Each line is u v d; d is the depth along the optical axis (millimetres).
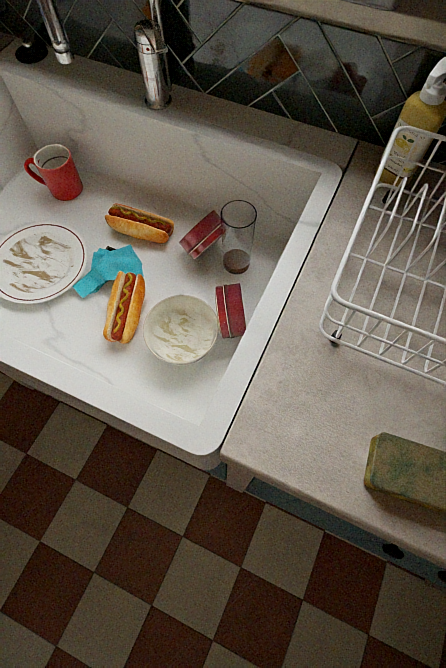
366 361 551
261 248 877
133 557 1240
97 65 831
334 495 479
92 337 788
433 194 633
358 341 538
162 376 753
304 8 600
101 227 904
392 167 652
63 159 914
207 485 1327
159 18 673
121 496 1314
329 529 1106
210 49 707
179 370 758
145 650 1142
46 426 1413
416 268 615
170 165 847
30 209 927
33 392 1465
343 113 701
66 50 521
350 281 605
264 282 840
